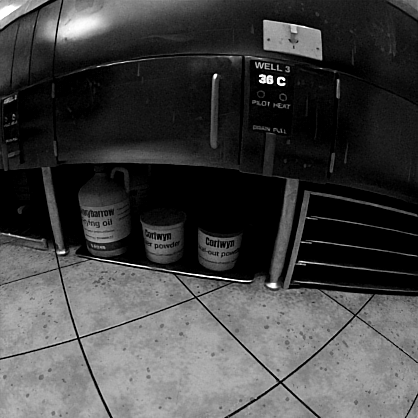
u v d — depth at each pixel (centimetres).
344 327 54.0
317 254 66.3
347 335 51.4
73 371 43.0
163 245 73.4
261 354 49.3
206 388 42.4
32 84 48.4
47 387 38.3
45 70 45.9
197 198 125.3
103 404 37.7
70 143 54.9
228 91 43.4
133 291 66.2
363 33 28.4
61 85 47.7
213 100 41.1
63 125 52.9
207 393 41.5
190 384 43.2
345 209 62.1
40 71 46.1
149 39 40.1
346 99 38.1
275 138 42.5
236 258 73.9
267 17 33.3
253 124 45.3
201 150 50.3
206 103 45.4
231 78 41.9
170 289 67.5
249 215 109.5
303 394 39.6
